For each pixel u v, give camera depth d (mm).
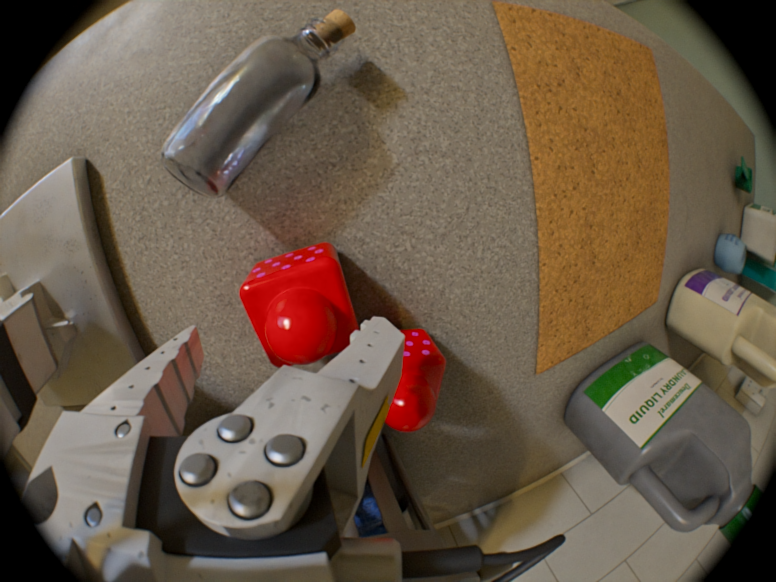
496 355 218
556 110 147
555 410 282
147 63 84
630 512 258
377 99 129
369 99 128
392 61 121
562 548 256
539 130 151
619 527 246
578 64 134
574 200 177
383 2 104
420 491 281
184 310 147
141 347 147
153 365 68
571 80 139
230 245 141
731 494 84
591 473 347
